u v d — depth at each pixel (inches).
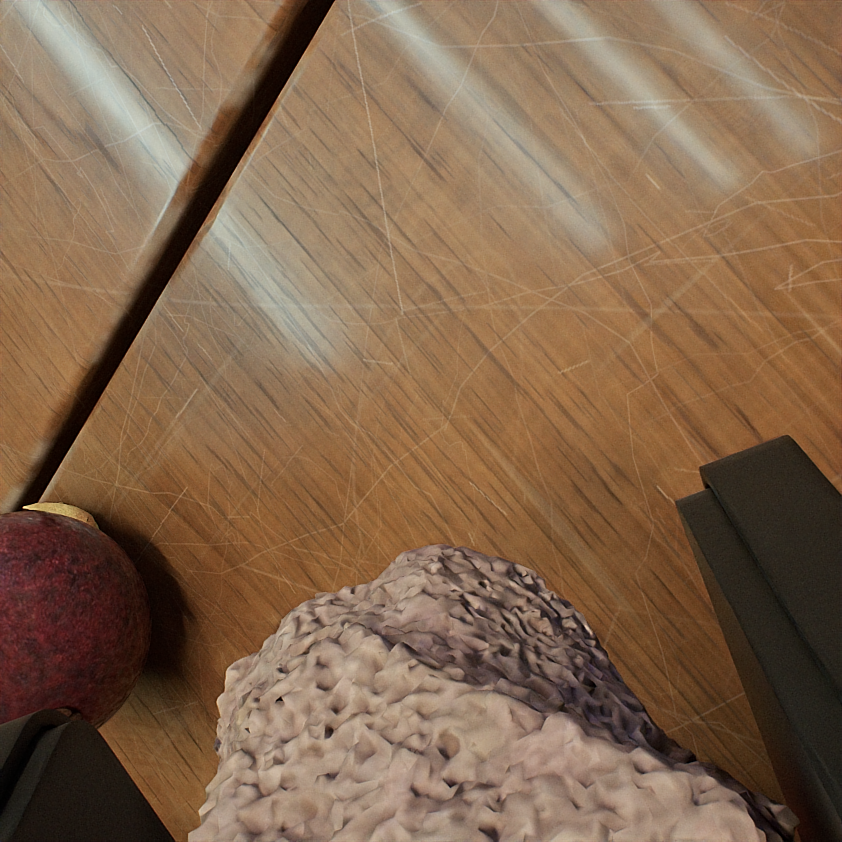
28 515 9.18
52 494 10.90
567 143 6.36
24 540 8.77
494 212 6.81
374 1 6.83
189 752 10.95
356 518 8.43
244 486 9.10
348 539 8.56
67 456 10.56
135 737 11.48
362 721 2.03
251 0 7.40
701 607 6.85
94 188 9.00
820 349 5.88
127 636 9.09
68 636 8.57
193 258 8.57
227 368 8.75
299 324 8.12
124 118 8.52
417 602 2.49
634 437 6.74
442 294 7.25
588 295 6.61
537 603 2.68
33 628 8.42
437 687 2.04
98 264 9.29
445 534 7.93
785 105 5.58
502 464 7.42
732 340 6.16
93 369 9.98
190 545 9.81
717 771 2.24
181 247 9.08
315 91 7.33
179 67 7.99
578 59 6.16
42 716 2.49
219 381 8.86
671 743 2.48
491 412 7.33
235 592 9.65
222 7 7.57
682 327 6.31
